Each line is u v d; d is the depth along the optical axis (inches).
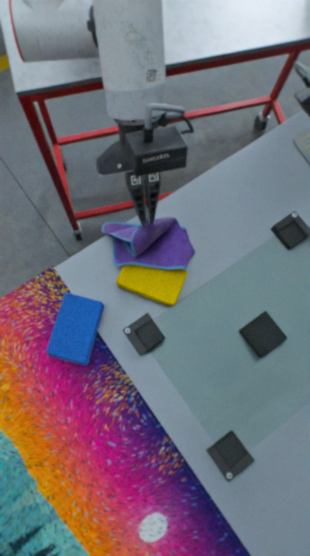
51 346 25.19
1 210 66.56
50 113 71.93
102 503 23.52
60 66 32.99
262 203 29.21
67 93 33.81
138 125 19.43
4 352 25.71
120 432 24.61
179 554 22.92
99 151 70.13
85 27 19.59
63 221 66.35
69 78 32.69
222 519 23.47
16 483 23.67
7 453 24.10
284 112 73.47
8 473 23.80
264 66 76.16
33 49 20.13
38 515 23.25
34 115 35.30
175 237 27.62
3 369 25.42
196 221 28.67
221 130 72.03
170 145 17.59
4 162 68.98
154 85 18.17
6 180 68.07
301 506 23.85
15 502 23.40
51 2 18.97
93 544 22.93
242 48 34.05
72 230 62.17
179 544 23.06
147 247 25.94
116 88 18.15
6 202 66.97
